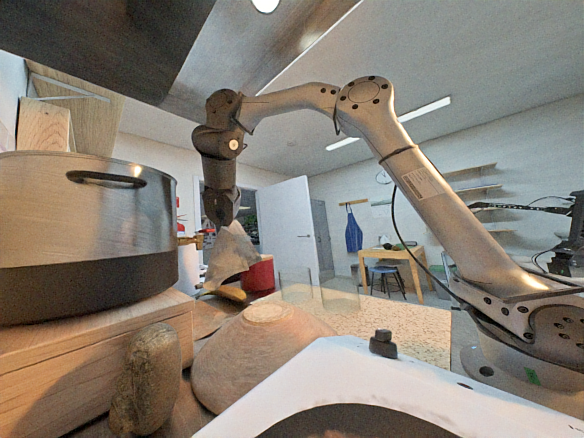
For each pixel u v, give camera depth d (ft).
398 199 8.269
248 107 0.989
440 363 0.686
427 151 7.590
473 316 0.646
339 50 3.497
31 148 1.635
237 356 0.658
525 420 0.334
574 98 5.289
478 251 0.609
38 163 0.682
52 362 0.524
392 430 0.296
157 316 0.712
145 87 1.791
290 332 0.728
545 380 0.513
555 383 0.504
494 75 4.359
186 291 1.679
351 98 0.740
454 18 3.073
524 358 0.538
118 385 0.492
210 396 0.585
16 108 1.614
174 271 0.995
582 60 4.094
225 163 1.127
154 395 0.488
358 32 3.195
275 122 5.654
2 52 1.343
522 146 5.912
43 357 0.515
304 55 3.551
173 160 6.541
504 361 0.574
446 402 0.365
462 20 3.112
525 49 3.732
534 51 3.791
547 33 3.432
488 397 0.401
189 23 1.642
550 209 4.243
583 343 0.423
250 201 19.393
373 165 9.038
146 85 1.801
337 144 7.150
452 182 7.042
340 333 0.924
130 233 0.795
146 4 1.651
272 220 8.362
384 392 0.396
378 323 0.995
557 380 0.503
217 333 0.840
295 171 10.430
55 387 0.521
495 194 6.285
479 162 6.562
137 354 0.510
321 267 9.427
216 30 1.378
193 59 1.591
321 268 9.412
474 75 4.319
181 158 6.753
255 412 0.371
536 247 5.683
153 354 0.498
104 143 3.319
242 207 23.323
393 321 1.005
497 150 6.275
